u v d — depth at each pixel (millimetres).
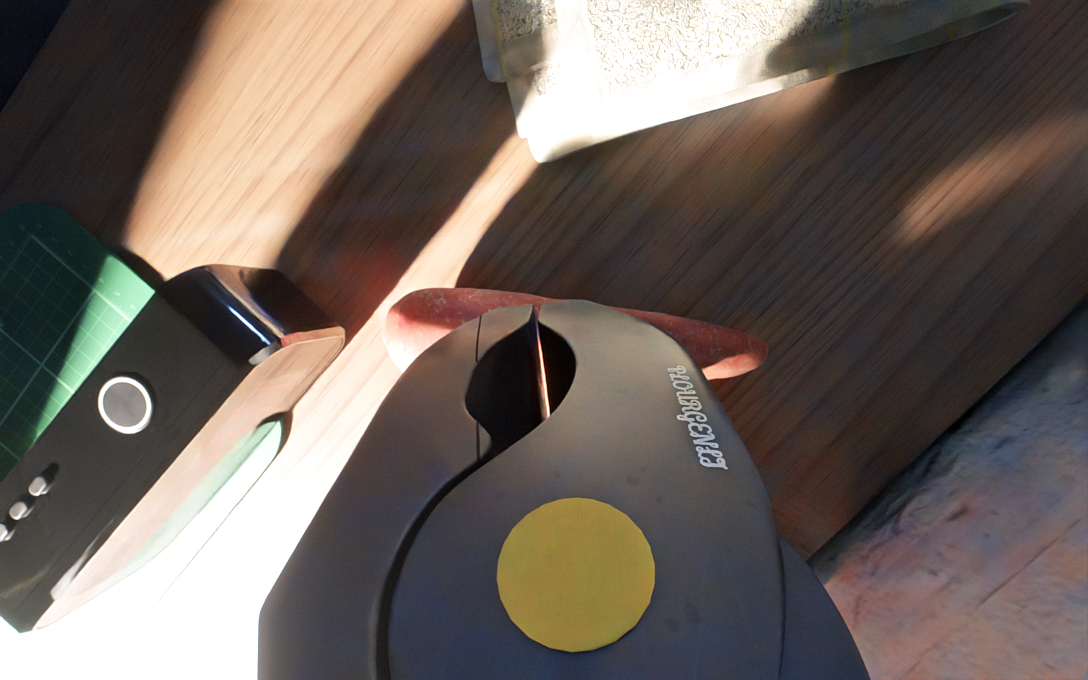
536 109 174
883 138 177
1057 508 151
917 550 177
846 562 198
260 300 154
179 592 221
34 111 202
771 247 185
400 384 86
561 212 189
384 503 59
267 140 195
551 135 179
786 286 186
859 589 184
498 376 104
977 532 164
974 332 182
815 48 153
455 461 65
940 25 145
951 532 171
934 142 176
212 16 192
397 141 191
